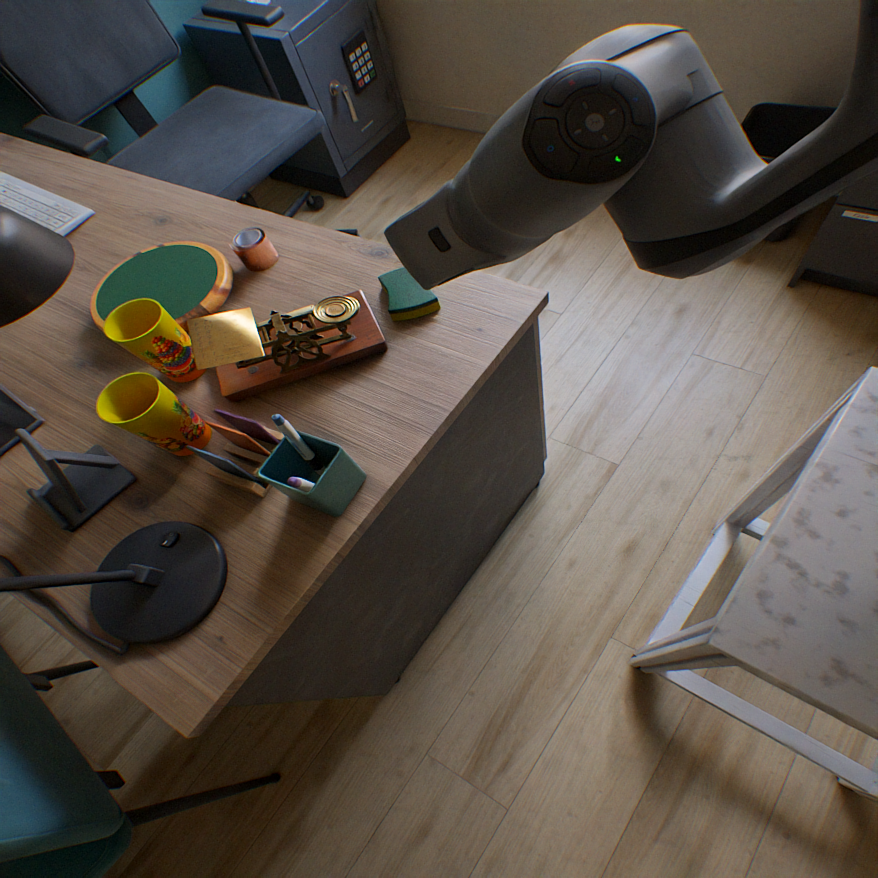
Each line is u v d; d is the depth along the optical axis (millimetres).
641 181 375
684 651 663
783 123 1575
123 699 1354
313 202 2102
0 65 1386
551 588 1308
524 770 1141
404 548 869
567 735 1158
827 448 621
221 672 615
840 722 1091
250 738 1261
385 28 2005
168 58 1629
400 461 705
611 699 1176
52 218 1076
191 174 1486
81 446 808
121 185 1121
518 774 1140
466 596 1333
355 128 1987
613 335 1622
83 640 661
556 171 315
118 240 1034
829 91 1506
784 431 1393
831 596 549
